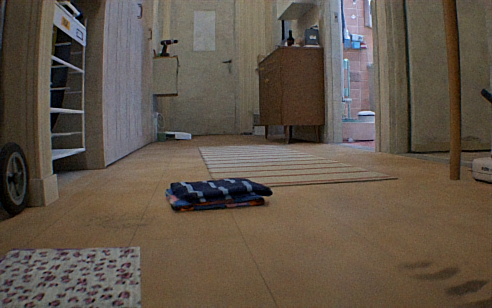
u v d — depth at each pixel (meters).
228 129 5.880
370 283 0.466
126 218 0.807
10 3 0.837
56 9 1.178
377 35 2.327
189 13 5.613
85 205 0.927
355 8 4.331
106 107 1.770
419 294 0.421
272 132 5.477
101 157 1.707
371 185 1.190
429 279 0.462
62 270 0.476
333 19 3.200
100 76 1.677
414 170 1.505
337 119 3.286
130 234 0.687
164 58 4.104
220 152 2.510
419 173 1.417
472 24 2.232
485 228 0.661
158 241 0.651
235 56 5.743
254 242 0.652
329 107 3.263
